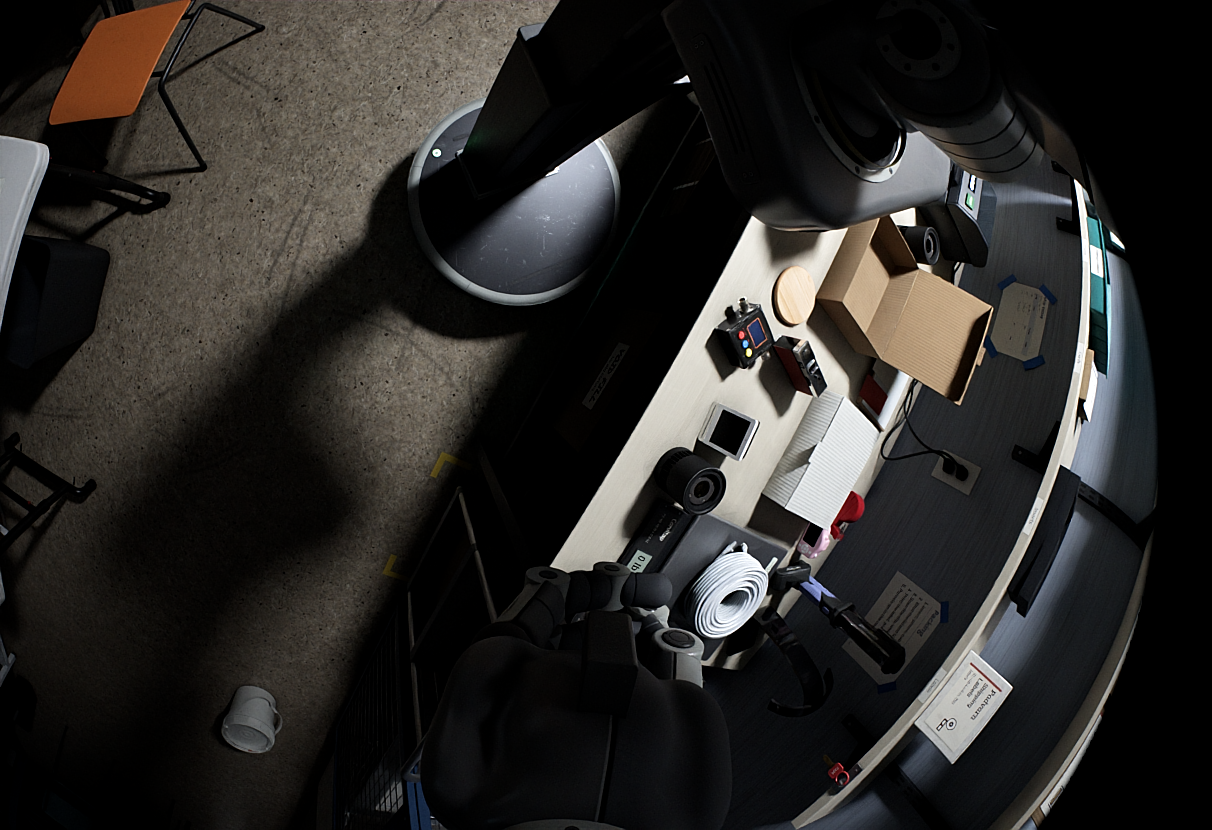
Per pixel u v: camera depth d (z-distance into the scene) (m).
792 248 0.615
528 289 1.168
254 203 1.109
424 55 1.054
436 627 1.219
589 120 0.586
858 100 0.202
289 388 1.347
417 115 1.132
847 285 0.597
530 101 0.499
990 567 0.560
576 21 0.327
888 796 0.529
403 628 1.499
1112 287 0.256
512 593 1.236
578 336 1.283
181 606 1.510
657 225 1.211
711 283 0.617
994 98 0.078
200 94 0.903
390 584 1.700
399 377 1.427
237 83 0.930
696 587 0.729
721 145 0.264
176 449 1.306
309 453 1.440
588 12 0.302
